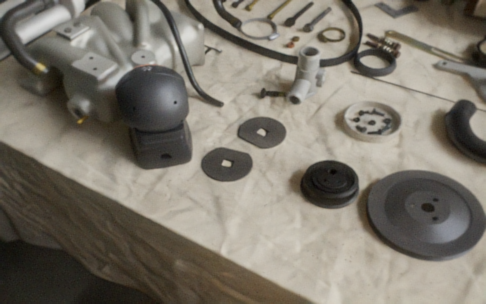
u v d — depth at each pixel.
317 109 0.826
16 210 0.956
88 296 1.411
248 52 0.924
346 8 1.023
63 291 1.420
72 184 0.744
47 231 0.997
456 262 0.642
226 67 0.895
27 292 1.417
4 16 0.682
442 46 0.942
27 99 0.835
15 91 0.848
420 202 0.678
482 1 0.909
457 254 0.634
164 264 0.783
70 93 0.764
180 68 0.845
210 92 0.851
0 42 1.506
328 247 0.655
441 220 0.659
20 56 0.679
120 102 0.668
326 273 0.630
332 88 0.861
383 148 0.771
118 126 0.796
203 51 0.867
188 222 0.677
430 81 0.876
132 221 0.728
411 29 0.977
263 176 0.732
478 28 0.982
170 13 0.787
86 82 0.731
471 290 0.617
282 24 0.984
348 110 0.807
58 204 0.839
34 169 0.781
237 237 0.663
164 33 0.806
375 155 0.761
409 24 0.988
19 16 0.693
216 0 0.941
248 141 0.774
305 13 1.010
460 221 0.664
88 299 1.405
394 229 0.658
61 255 1.495
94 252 0.934
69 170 0.733
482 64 0.890
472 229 0.658
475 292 0.615
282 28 0.975
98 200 0.736
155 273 0.846
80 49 0.753
